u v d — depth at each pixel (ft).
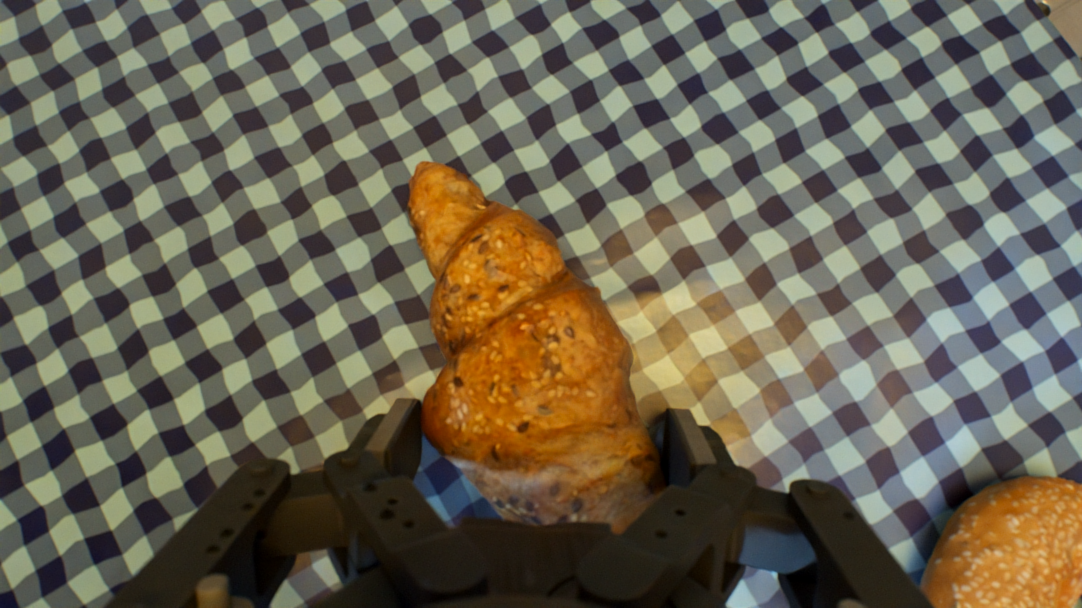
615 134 0.748
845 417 0.688
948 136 0.740
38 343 0.719
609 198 0.735
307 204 0.740
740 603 0.654
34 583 0.676
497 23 0.775
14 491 0.692
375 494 0.420
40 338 0.720
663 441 0.644
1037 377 0.693
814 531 0.427
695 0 0.775
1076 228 0.720
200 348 0.714
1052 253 0.715
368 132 0.754
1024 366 0.695
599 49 0.766
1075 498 0.607
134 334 0.718
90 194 0.747
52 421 0.704
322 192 0.743
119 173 0.751
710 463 0.518
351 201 0.740
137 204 0.744
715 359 0.700
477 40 0.771
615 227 0.729
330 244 0.732
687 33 0.768
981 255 0.716
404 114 0.757
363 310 0.718
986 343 0.700
